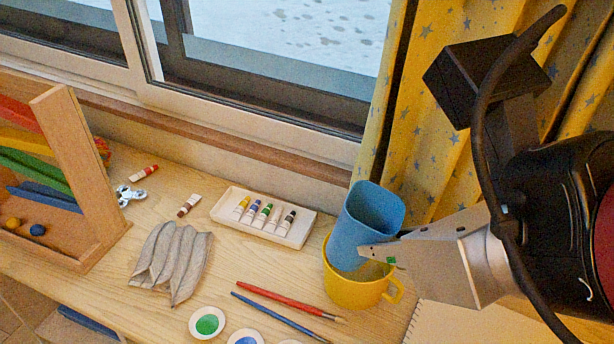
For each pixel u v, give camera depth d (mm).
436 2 450
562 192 220
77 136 684
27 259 813
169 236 838
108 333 1059
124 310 737
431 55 507
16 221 843
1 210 890
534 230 238
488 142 275
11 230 850
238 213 891
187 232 842
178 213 890
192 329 704
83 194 729
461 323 719
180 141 996
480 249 273
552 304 240
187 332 709
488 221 285
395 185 636
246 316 734
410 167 637
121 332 716
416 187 625
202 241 822
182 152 1020
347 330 718
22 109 704
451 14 476
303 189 918
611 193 210
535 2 453
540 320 737
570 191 216
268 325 722
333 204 907
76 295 757
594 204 213
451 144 527
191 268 779
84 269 781
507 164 258
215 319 721
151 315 731
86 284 774
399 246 363
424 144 593
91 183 740
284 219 879
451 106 268
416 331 707
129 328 712
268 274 799
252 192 931
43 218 875
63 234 845
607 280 201
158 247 814
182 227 856
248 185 990
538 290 228
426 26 465
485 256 274
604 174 218
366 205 486
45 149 701
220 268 807
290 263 819
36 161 815
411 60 484
